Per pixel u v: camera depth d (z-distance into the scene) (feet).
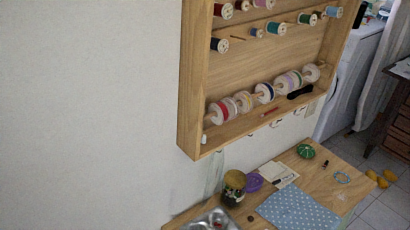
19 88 1.829
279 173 4.271
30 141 2.041
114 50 2.094
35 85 1.879
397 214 7.351
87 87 2.105
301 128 4.714
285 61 3.453
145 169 2.909
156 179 3.091
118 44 2.090
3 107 1.826
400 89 7.433
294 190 4.108
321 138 8.809
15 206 2.217
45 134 2.083
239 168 4.093
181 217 3.672
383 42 7.639
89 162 2.443
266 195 4.032
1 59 1.694
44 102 1.968
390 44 7.780
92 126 2.290
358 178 4.408
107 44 2.040
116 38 2.059
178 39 2.389
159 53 2.342
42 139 2.088
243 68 3.040
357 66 7.846
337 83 7.831
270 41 3.096
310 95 3.801
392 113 7.761
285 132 4.429
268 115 3.413
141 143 2.703
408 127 7.583
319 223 3.737
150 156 2.862
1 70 1.721
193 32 2.241
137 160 2.779
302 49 3.552
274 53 3.243
